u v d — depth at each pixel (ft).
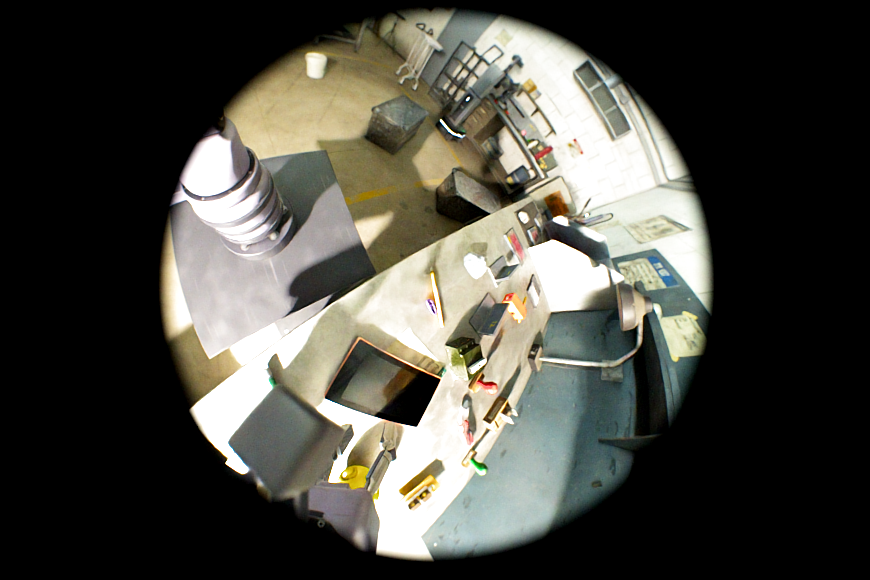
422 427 0.899
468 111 5.203
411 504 0.594
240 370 0.424
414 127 4.487
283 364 0.558
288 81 2.389
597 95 2.920
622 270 2.093
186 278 0.515
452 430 1.025
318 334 0.693
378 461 0.252
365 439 0.683
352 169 3.733
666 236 1.713
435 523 0.672
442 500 0.801
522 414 1.409
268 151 2.344
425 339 1.051
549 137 5.858
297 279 1.111
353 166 3.758
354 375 0.717
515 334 1.719
